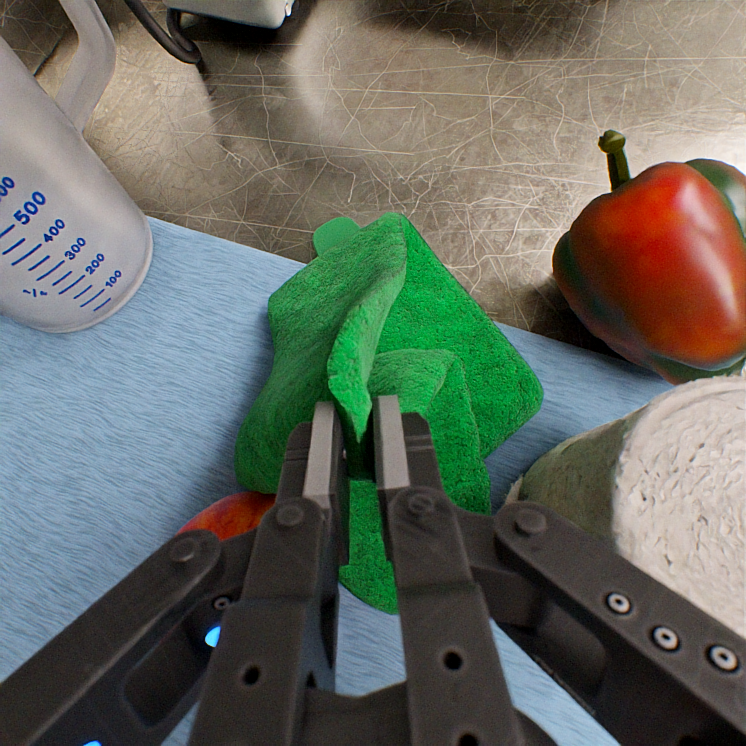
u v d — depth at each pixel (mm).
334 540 98
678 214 165
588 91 275
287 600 70
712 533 98
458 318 225
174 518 227
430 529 83
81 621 75
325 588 92
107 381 254
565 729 184
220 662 62
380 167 276
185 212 283
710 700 57
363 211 268
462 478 195
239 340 252
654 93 270
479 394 209
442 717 54
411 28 307
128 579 81
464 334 222
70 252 218
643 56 278
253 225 274
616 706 71
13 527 236
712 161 185
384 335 227
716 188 176
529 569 76
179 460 236
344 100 295
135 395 250
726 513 99
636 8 290
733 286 162
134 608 76
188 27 332
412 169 273
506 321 238
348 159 281
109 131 310
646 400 218
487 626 62
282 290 234
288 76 306
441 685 57
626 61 279
